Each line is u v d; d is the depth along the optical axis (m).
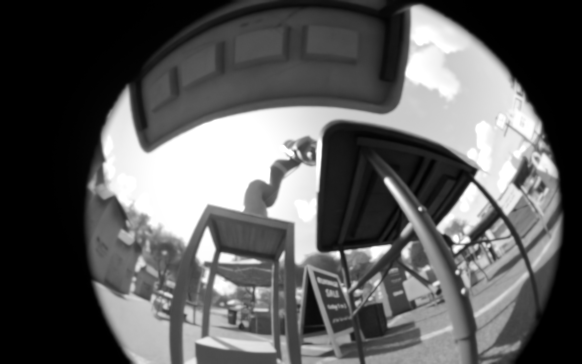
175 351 0.108
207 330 0.372
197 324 1.608
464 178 0.426
